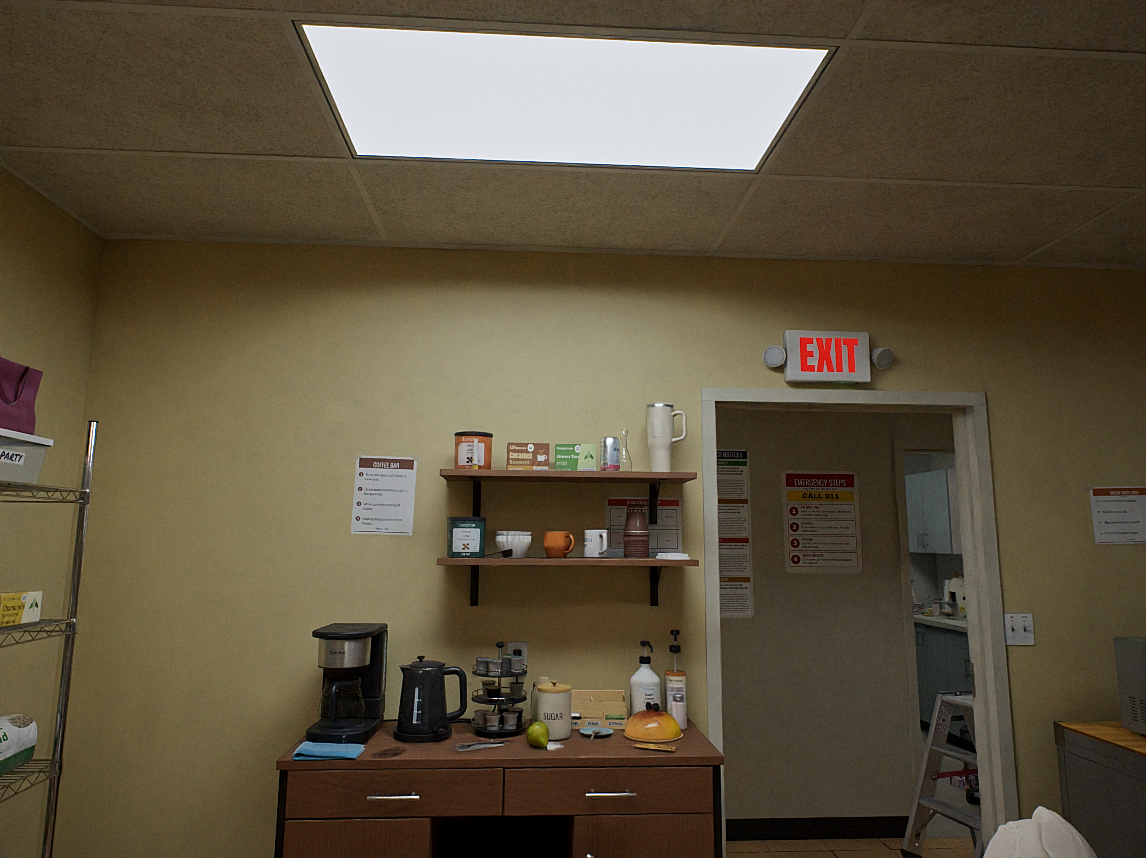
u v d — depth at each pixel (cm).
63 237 250.7
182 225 263.2
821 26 159.2
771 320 285.3
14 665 229.9
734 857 359.5
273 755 250.6
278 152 213.0
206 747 249.7
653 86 181.0
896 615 403.2
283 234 270.4
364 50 168.4
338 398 270.4
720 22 158.2
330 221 259.0
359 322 275.2
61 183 232.4
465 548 246.8
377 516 264.7
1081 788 249.2
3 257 222.2
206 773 248.5
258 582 258.9
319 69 174.7
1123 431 287.3
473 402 273.3
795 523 407.4
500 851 248.9
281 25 160.1
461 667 258.7
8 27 161.2
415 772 208.0
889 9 153.9
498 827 250.0
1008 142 204.7
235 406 267.6
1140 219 252.5
